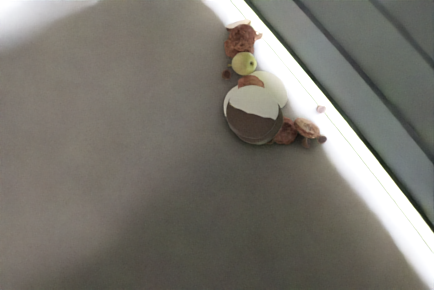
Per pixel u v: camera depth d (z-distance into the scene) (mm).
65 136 1042
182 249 949
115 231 962
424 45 646
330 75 957
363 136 982
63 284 918
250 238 959
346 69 877
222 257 944
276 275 931
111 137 1042
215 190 998
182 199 990
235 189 999
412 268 935
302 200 991
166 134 1046
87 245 949
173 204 985
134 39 1141
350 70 865
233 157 1026
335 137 1047
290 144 1039
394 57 721
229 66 1114
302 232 965
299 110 1071
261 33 1112
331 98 1015
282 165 1020
